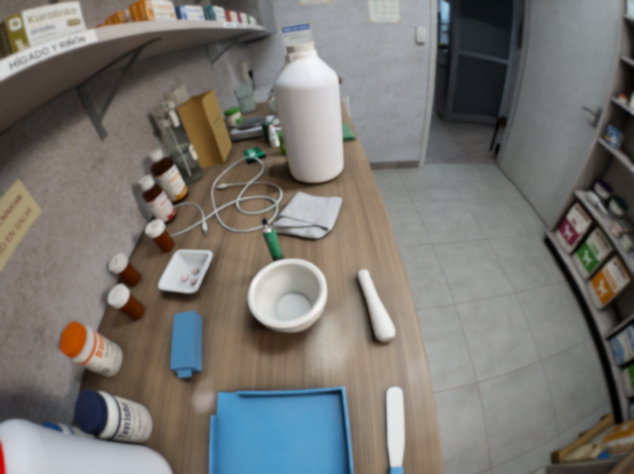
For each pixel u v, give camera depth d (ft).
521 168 5.418
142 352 0.980
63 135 0.844
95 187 1.160
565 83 2.772
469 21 5.672
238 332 1.023
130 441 0.613
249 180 1.847
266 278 1.009
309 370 0.883
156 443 0.687
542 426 2.100
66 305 0.894
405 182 6.424
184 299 1.172
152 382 0.877
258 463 0.626
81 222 1.054
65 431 0.474
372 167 6.937
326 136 1.414
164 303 1.168
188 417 0.774
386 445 0.654
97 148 1.140
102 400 0.565
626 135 1.728
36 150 0.675
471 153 7.293
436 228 5.167
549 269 3.919
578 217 3.195
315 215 1.401
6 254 0.535
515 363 2.959
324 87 1.186
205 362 0.938
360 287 1.103
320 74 1.149
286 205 1.568
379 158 6.716
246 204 1.637
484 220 5.138
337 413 0.729
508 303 3.690
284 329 0.835
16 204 0.591
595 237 2.789
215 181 1.904
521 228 4.802
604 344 2.215
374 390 0.798
